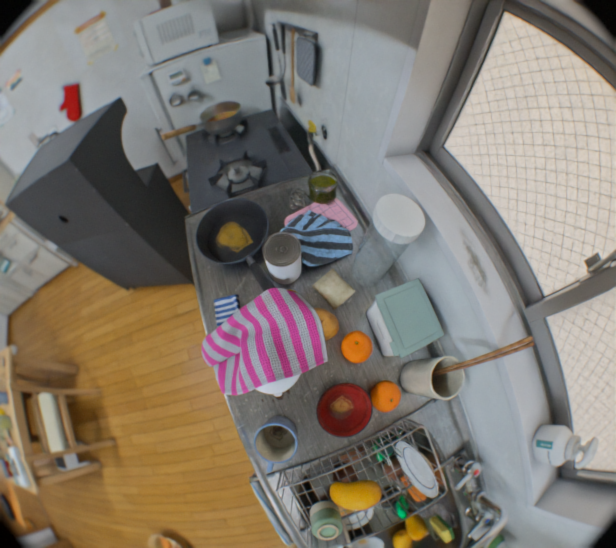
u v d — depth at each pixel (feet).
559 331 0.759
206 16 1.532
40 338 3.913
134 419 3.549
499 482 0.925
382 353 1.615
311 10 1.155
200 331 4.372
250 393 1.523
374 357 1.634
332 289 1.768
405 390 1.515
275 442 1.376
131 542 2.055
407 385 1.438
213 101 2.837
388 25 0.734
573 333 0.660
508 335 0.986
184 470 3.249
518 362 0.924
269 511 1.241
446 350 1.498
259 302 1.508
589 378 0.525
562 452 0.477
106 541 1.783
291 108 2.774
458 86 0.905
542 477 0.595
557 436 0.561
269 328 1.488
